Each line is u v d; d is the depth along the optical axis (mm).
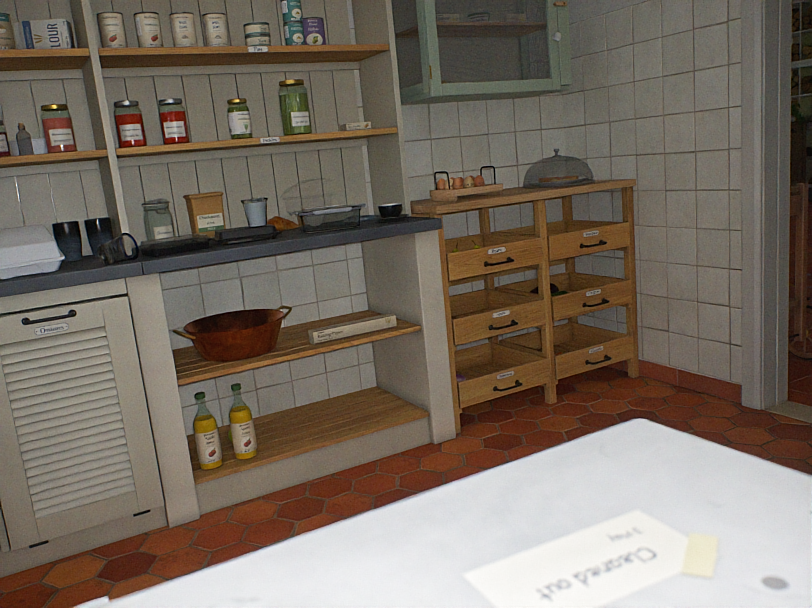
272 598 411
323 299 2986
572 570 408
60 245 2333
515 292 3225
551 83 3021
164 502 2303
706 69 2747
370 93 2870
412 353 2797
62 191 2453
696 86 2798
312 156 2870
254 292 2839
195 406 2784
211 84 2645
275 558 453
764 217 2655
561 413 2972
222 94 2669
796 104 9338
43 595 2005
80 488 2150
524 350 3246
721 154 2757
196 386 2776
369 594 405
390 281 2849
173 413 2270
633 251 3210
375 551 449
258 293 2848
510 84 2921
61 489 2129
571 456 557
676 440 567
